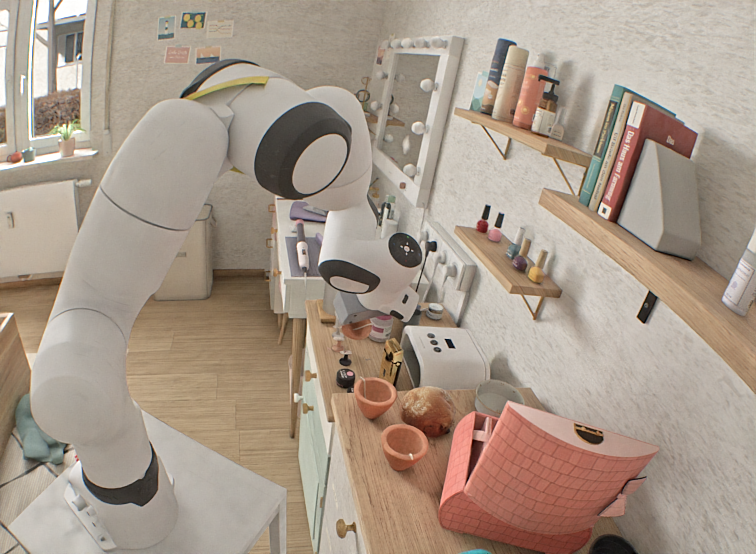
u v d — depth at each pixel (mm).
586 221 525
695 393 567
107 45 1637
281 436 1881
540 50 820
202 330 2352
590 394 807
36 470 1442
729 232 480
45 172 1995
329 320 1203
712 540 518
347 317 926
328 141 374
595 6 615
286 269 1411
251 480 762
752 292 362
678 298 395
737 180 447
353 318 948
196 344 2250
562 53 752
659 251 477
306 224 1747
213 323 2418
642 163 467
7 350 1513
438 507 682
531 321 991
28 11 1325
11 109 1703
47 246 2206
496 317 1140
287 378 2172
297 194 407
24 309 2220
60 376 349
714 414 532
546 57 806
